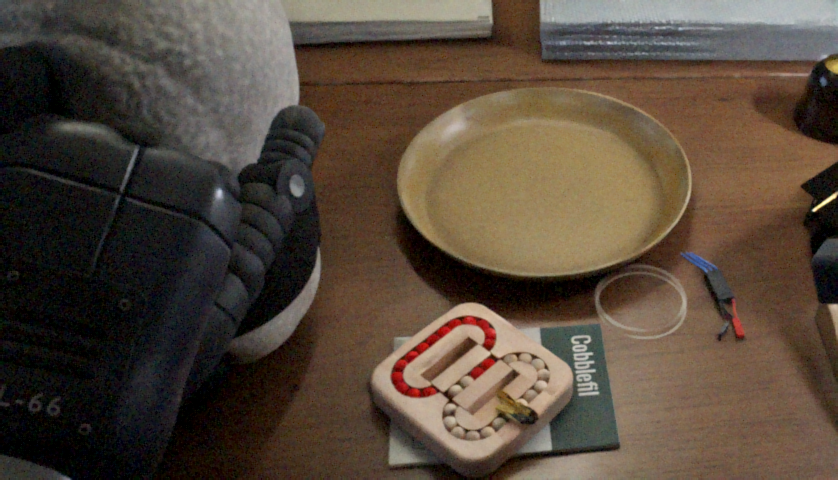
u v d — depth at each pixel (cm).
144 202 22.9
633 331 69.2
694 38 96.8
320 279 70.6
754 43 97.9
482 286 71.4
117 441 20.1
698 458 61.2
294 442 59.5
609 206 78.5
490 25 97.3
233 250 26.2
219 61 47.9
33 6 45.0
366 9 95.8
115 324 21.1
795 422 64.0
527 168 81.6
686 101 92.3
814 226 79.6
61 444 19.2
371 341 66.4
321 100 87.9
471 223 75.7
